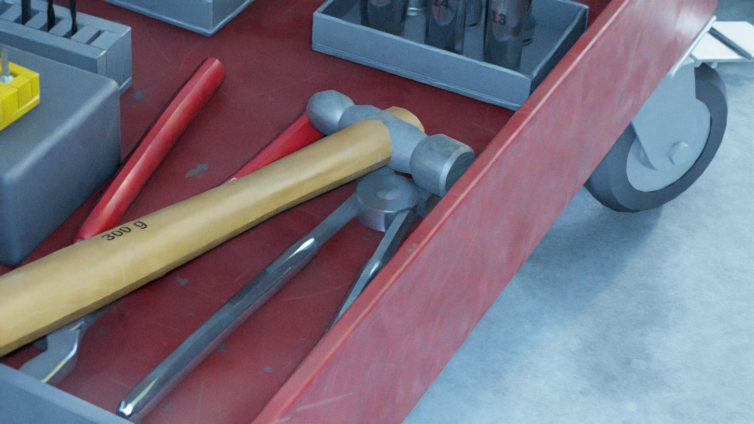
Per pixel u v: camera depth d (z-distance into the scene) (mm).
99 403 773
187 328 813
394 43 966
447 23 965
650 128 1071
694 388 1011
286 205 829
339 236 868
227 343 806
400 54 968
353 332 681
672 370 1021
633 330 1045
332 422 703
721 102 1104
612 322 1050
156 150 891
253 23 1009
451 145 864
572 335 1039
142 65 971
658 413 994
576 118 869
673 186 1122
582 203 1135
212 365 795
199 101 929
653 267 1090
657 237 1113
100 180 881
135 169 876
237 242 861
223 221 798
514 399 996
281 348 806
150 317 817
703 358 1030
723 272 1090
